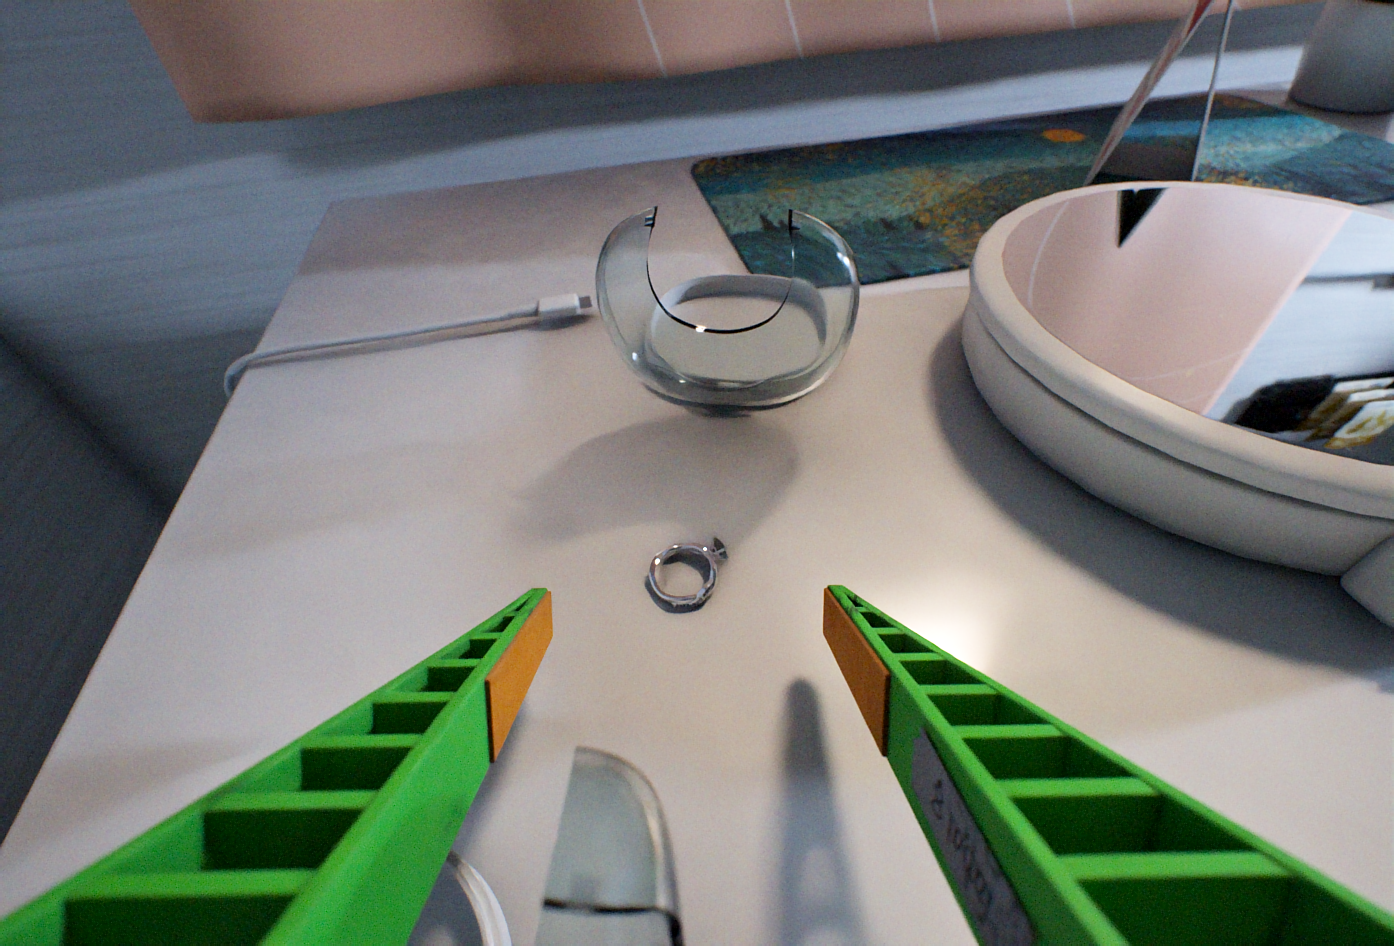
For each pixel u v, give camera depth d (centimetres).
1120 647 16.9
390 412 25.6
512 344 28.8
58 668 56.5
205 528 21.4
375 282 33.7
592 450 23.4
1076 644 17.0
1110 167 39.4
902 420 23.8
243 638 18.3
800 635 17.5
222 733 16.3
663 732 15.8
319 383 27.2
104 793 15.3
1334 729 15.1
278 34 40.9
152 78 47.1
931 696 10.0
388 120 52.3
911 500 20.9
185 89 42.9
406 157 54.5
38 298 55.6
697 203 39.3
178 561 20.5
